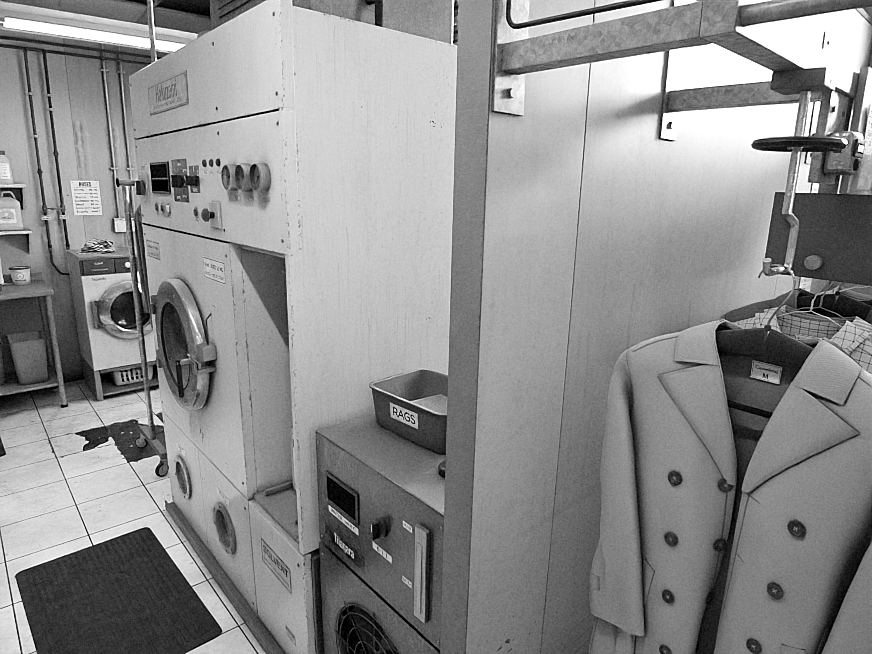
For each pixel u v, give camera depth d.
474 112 0.868
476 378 0.956
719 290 1.583
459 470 1.027
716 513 0.967
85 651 1.919
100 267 3.967
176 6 3.945
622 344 1.269
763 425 0.919
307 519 1.632
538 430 1.114
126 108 4.423
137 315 3.068
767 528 0.885
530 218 0.967
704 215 1.421
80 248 4.411
